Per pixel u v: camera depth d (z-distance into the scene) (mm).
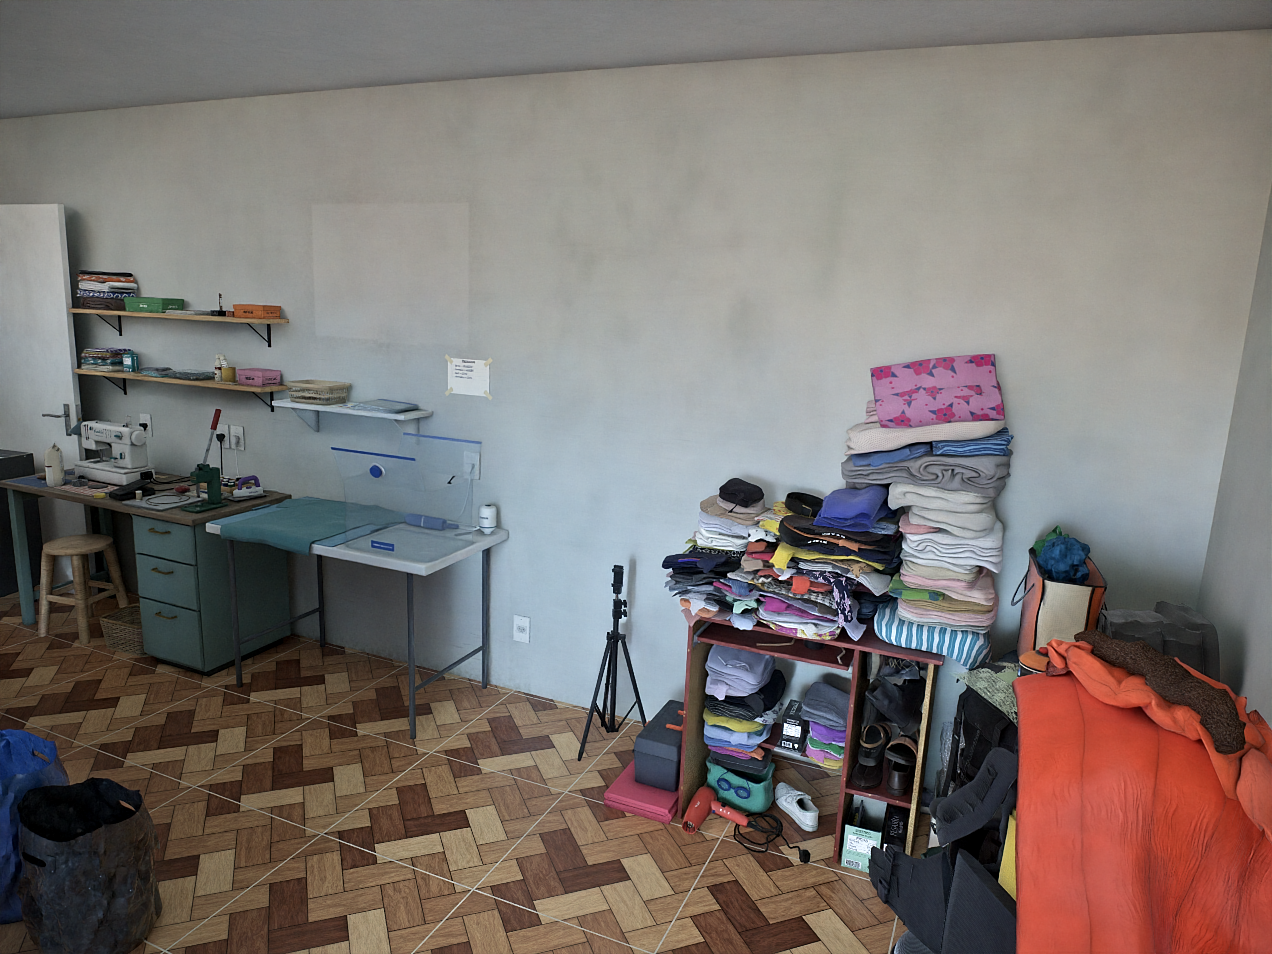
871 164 2878
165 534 3731
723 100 3038
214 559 3785
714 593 2725
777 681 2998
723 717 2942
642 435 3392
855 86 2855
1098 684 1457
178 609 3783
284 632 4224
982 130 2726
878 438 2611
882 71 2814
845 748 2666
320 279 3903
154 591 3829
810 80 2909
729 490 2931
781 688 3008
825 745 2857
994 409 2468
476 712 3641
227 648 3909
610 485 3487
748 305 3131
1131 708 1437
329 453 4060
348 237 3799
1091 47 2567
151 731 3365
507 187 3441
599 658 3652
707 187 3116
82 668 3875
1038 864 1333
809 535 2637
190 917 2387
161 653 3885
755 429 3202
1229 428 2592
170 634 3836
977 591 2534
